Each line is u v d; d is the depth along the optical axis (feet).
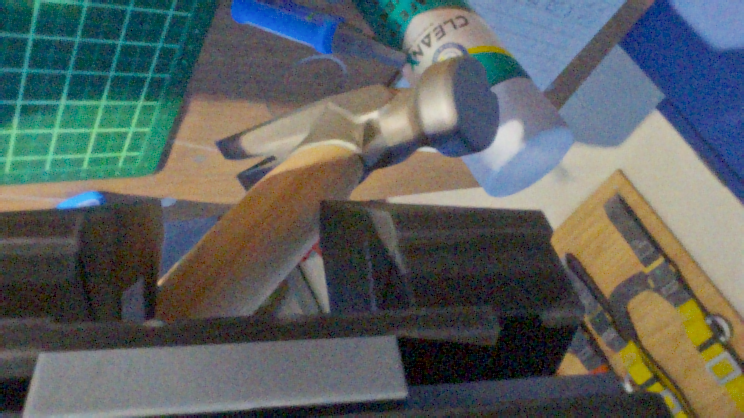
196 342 0.246
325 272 0.579
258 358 0.244
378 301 0.353
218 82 1.562
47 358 0.232
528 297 0.301
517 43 2.035
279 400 0.232
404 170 2.369
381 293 0.345
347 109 0.737
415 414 0.234
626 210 4.979
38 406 0.218
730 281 4.547
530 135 1.163
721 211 4.557
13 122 1.344
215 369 0.238
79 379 0.228
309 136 0.736
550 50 2.167
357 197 2.356
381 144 0.698
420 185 2.528
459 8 1.315
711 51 2.412
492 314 0.275
